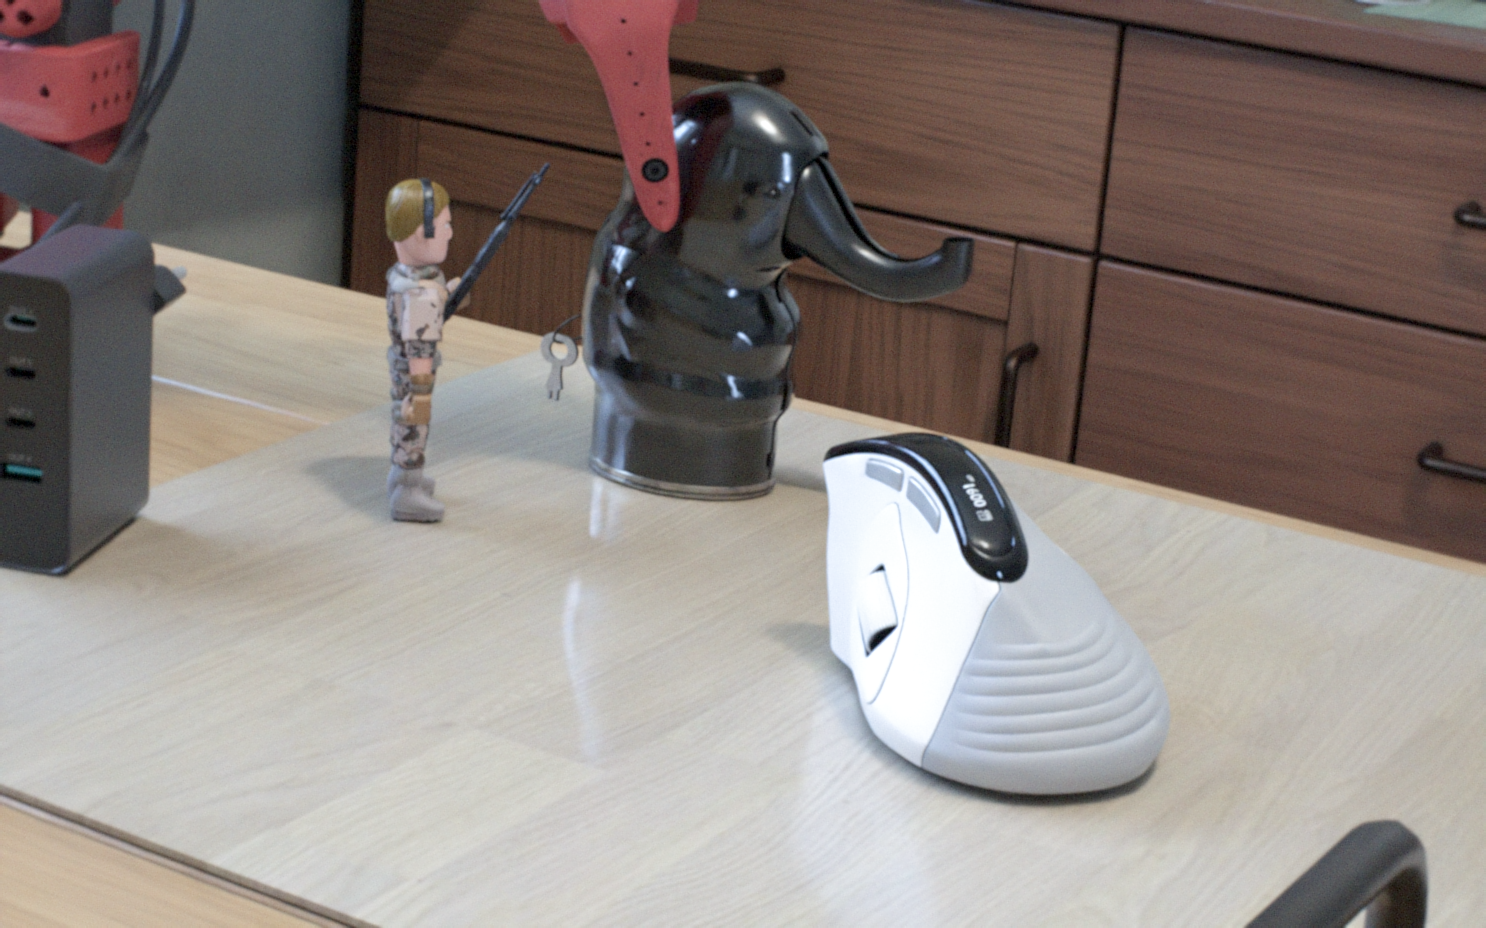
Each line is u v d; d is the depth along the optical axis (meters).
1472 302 1.812
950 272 0.873
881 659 0.735
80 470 0.797
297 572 0.821
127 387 0.823
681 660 0.783
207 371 1.006
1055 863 0.681
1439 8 1.882
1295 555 0.905
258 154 2.166
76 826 0.663
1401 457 1.859
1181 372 1.922
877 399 2.048
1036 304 1.963
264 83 2.153
